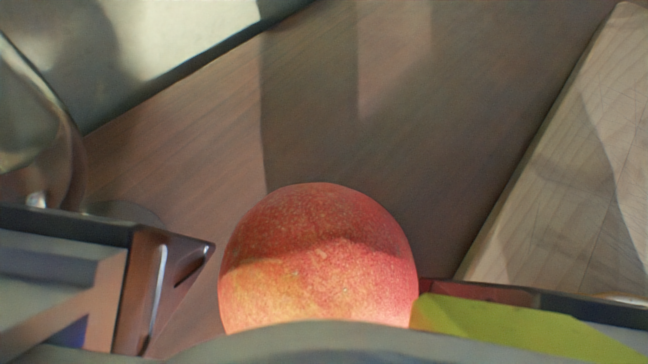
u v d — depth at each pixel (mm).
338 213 102
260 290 92
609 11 303
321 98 218
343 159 196
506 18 282
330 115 212
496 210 176
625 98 216
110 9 171
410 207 185
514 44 266
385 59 243
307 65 232
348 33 253
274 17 268
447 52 253
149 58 206
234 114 205
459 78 240
